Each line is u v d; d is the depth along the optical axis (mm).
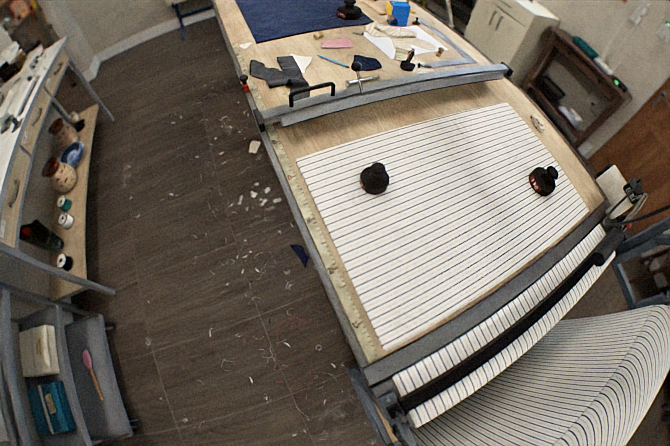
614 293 1353
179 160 1715
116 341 1199
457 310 508
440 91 790
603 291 1365
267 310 1333
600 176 578
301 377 1198
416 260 548
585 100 1672
